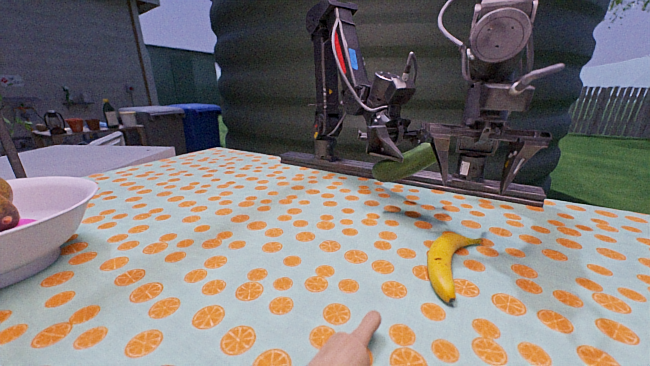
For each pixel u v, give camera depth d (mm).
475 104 383
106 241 447
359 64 653
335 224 511
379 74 566
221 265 391
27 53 3494
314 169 848
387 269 386
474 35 329
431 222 522
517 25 309
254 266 389
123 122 2575
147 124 2805
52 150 1241
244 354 262
